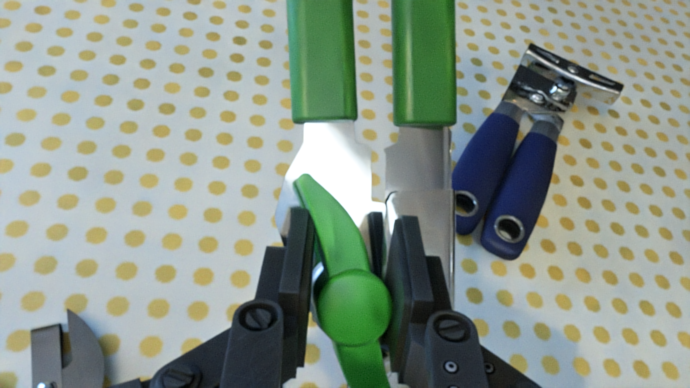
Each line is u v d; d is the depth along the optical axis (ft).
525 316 1.009
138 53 1.191
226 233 0.975
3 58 1.100
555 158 1.286
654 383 0.985
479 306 1.000
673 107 1.518
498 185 1.193
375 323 0.487
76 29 1.193
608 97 1.284
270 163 1.091
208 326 0.869
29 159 0.977
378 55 1.369
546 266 1.089
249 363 0.363
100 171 0.994
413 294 0.423
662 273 1.145
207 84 1.181
